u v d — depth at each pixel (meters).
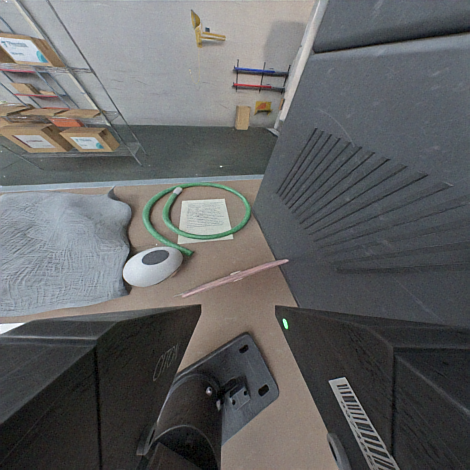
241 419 0.121
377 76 0.065
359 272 0.090
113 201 0.310
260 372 0.141
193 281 0.208
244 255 0.243
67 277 0.197
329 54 0.085
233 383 0.138
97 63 2.513
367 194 0.078
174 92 3.064
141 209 0.307
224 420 0.117
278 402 0.135
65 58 2.406
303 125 0.115
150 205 0.305
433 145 0.053
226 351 0.151
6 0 1.885
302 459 0.115
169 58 2.597
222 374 0.139
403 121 0.059
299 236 0.151
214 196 0.356
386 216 0.072
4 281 0.173
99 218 0.247
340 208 0.096
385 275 0.077
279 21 2.412
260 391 0.136
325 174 0.103
